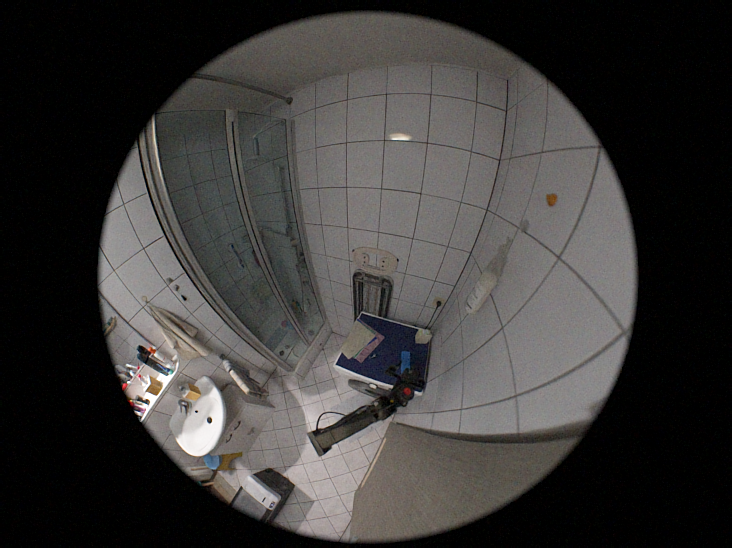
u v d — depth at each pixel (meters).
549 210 0.170
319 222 0.916
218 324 0.724
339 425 0.290
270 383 1.233
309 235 1.015
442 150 0.451
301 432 0.875
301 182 0.769
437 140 0.430
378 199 0.703
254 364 1.076
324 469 0.601
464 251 0.694
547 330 0.153
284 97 0.371
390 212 0.725
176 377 0.340
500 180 0.389
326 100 0.411
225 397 0.641
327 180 0.718
